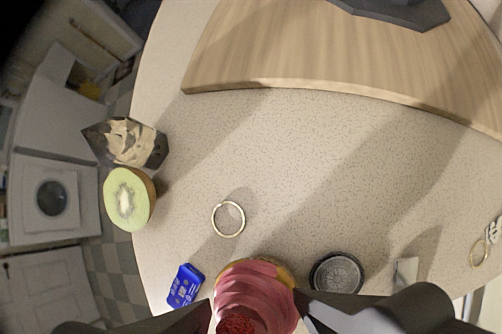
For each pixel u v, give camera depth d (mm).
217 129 143
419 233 127
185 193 145
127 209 117
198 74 132
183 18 151
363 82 119
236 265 109
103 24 662
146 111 152
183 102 147
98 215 1172
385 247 130
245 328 68
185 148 146
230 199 141
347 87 123
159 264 148
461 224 122
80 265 1183
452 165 124
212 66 130
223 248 142
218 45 130
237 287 93
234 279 99
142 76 154
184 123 146
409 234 128
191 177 145
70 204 853
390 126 130
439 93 112
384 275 130
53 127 654
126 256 1176
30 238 470
